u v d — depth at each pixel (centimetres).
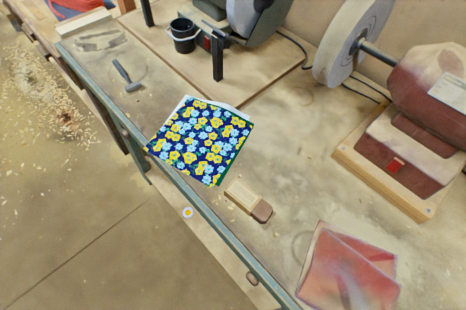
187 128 65.0
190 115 67.2
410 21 62.3
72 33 98.0
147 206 144.3
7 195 145.2
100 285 122.9
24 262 127.2
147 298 120.6
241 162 60.7
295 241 51.4
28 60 205.1
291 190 57.2
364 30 51.2
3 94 185.2
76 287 122.2
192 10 77.2
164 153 60.8
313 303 44.0
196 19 75.9
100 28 86.6
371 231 52.7
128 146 123.7
